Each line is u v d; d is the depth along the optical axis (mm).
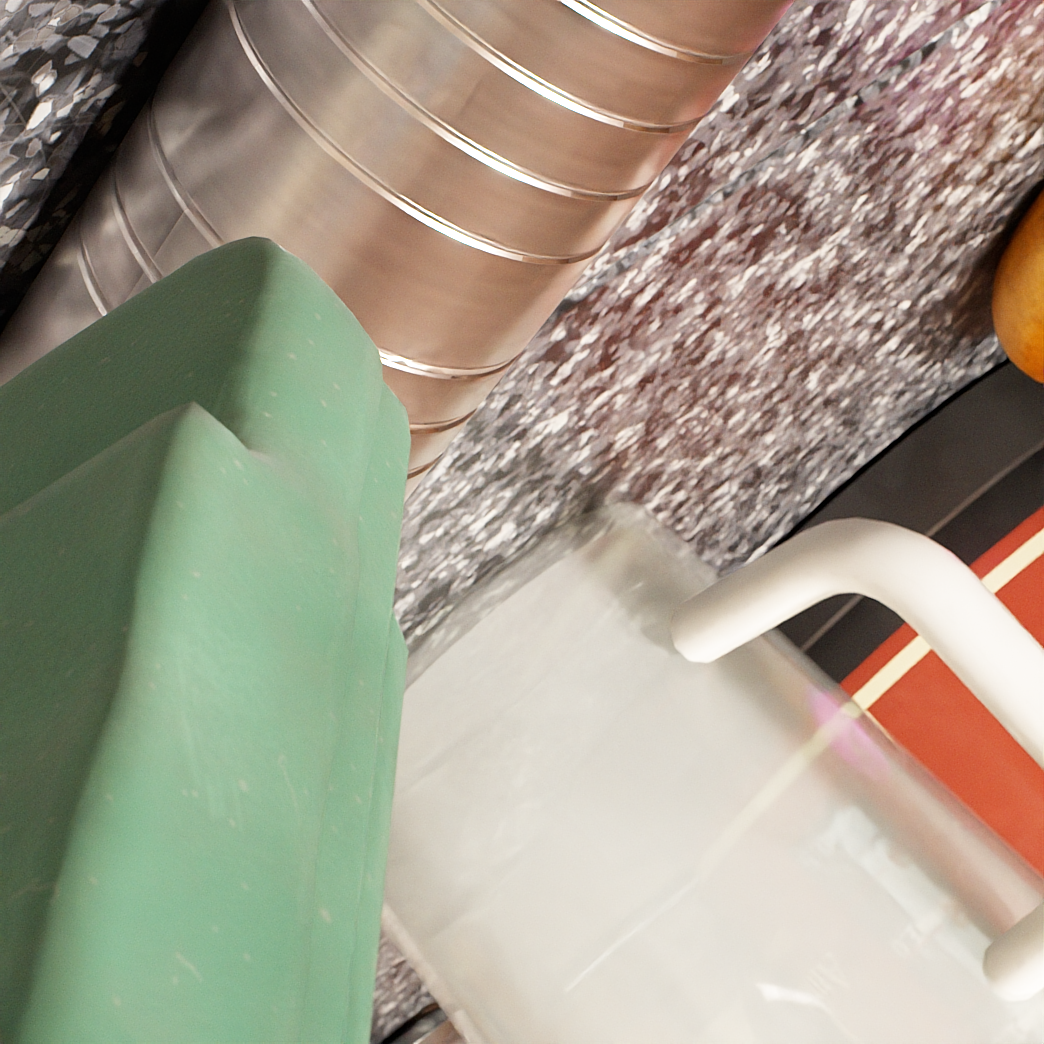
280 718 103
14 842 89
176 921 89
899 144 431
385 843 109
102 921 85
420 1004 818
